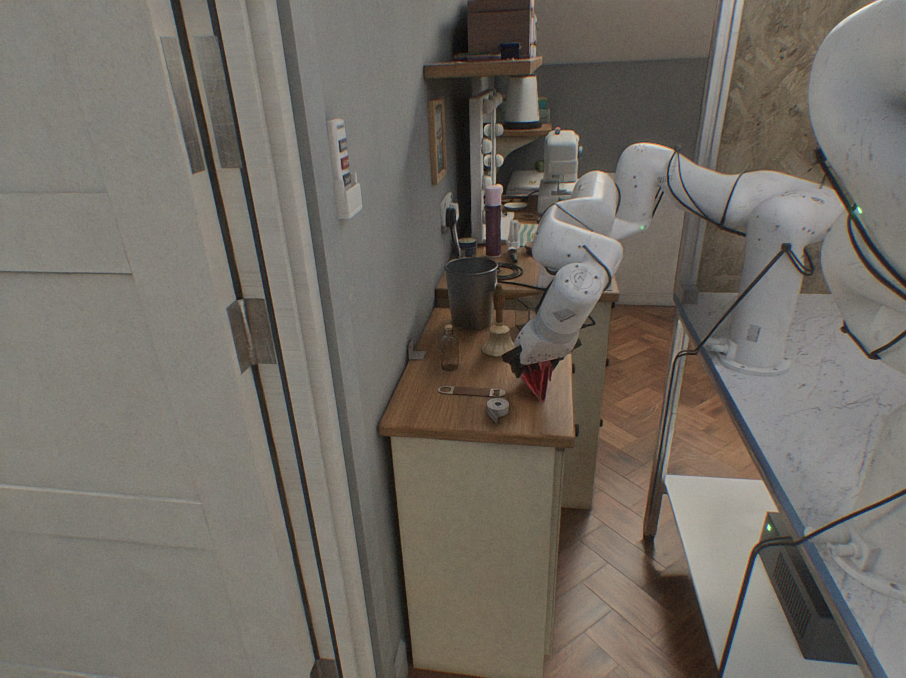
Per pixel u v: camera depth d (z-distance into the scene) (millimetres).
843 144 457
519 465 1095
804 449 869
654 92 2887
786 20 1163
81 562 1045
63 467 938
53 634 1166
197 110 748
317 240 770
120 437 888
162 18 616
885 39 429
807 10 1151
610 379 2645
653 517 1734
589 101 2953
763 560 1380
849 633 643
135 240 720
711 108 1217
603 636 1488
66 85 652
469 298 1410
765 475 882
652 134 2975
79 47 623
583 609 1561
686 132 2945
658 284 3310
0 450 943
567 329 933
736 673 1147
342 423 904
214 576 1005
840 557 672
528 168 3151
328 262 790
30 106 669
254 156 686
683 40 2683
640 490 1973
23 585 1105
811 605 1144
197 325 764
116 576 1048
